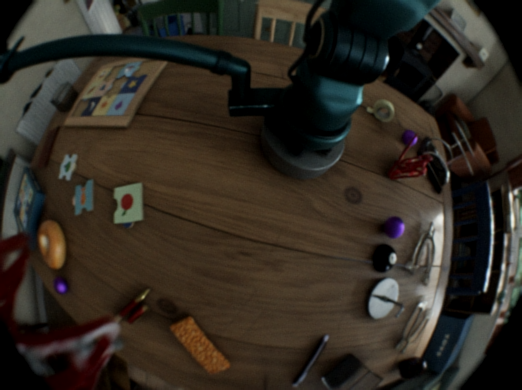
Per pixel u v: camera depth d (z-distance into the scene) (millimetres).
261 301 245
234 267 259
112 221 265
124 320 212
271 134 272
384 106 319
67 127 323
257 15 394
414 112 395
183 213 279
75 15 391
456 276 268
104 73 370
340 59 115
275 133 273
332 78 151
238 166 306
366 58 107
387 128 356
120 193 274
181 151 309
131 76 357
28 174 228
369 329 226
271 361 211
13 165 324
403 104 397
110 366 487
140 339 204
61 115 338
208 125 330
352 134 340
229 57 164
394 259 240
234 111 242
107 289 226
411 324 219
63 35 422
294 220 285
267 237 275
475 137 782
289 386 189
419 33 692
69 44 62
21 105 337
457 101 823
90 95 342
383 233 283
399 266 264
